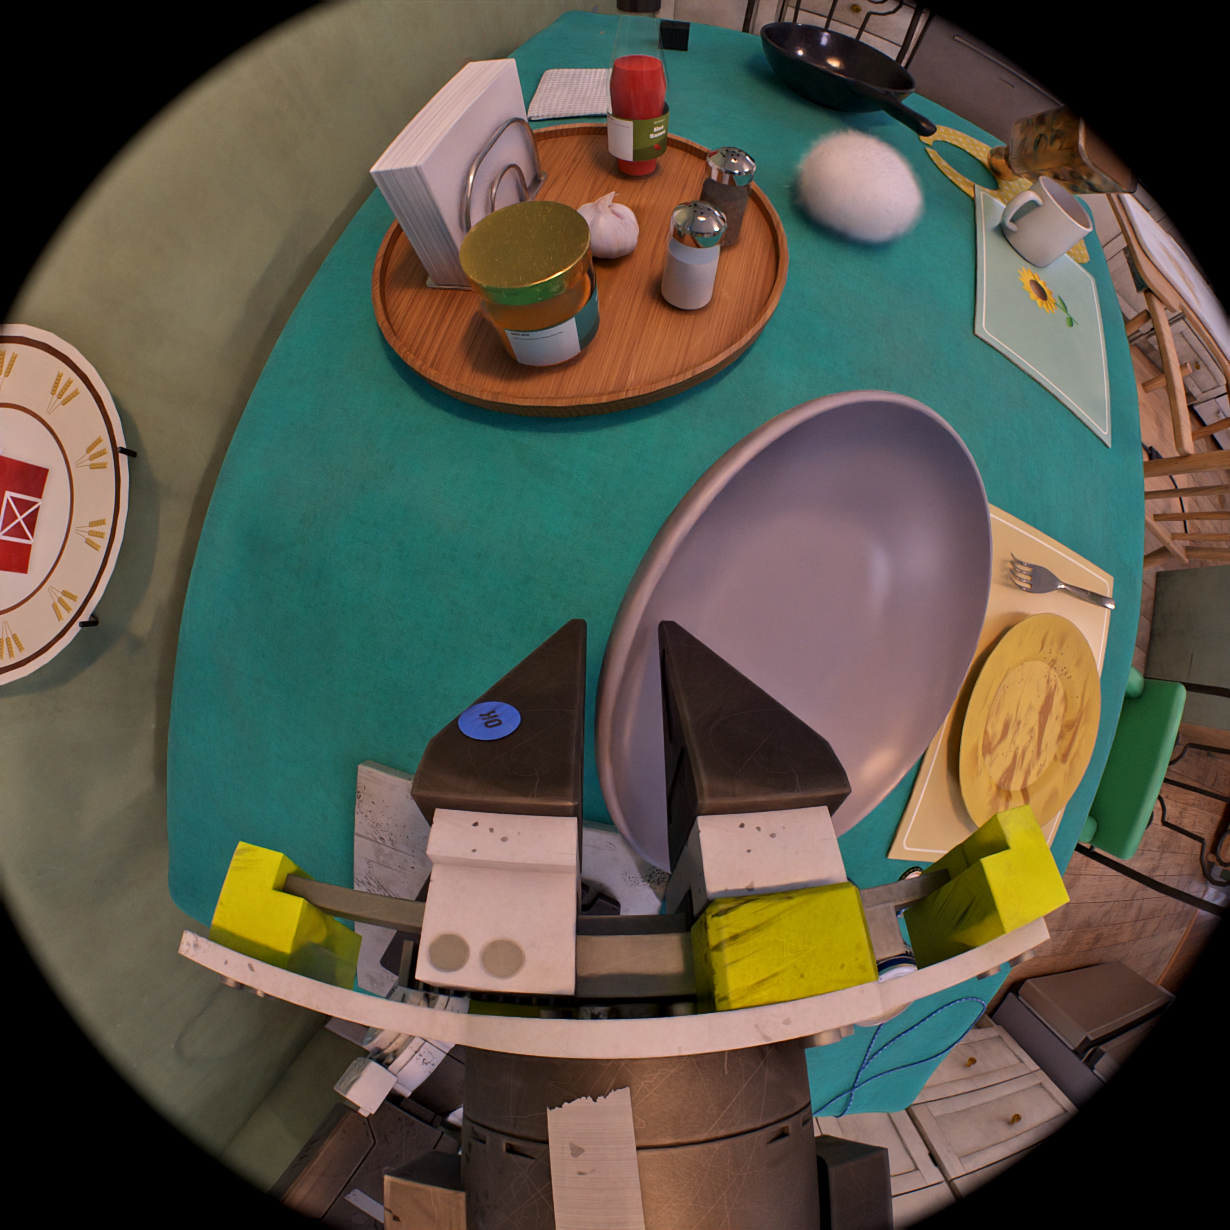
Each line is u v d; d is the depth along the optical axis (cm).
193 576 31.4
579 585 31.8
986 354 31.4
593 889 29.9
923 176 31.7
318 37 17.2
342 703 32.0
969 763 28.9
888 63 24.7
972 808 28.6
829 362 31.7
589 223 25.5
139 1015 28.8
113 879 31.4
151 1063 26.7
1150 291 28.6
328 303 32.0
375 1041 14.8
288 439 32.4
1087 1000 72.3
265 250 34.2
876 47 55.9
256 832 32.1
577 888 7.0
